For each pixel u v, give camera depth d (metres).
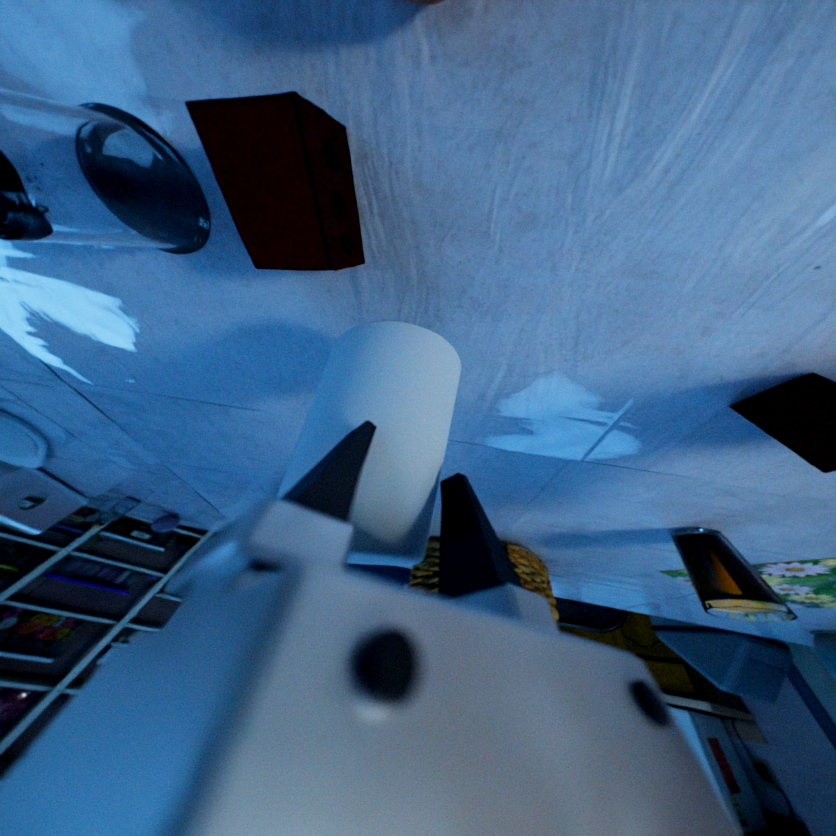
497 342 0.225
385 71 0.130
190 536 2.111
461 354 0.239
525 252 0.175
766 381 0.213
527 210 0.159
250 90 0.142
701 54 0.113
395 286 0.205
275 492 0.552
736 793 1.386
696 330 0.193
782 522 0.347
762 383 0.214
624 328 0.200
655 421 0.260
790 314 0.177
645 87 0.121
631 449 0.293
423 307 0.213
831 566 0.407
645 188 0.145
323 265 0.157
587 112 0.129
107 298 0.257
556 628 0.069
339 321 0.235
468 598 0.074
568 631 2.129
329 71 0.133
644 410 0.252
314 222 0.141
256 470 0.488
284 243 0.151
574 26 0.113
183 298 0.243
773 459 0.271
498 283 0.191
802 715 1.565
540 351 0.225
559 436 0.296
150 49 0.137
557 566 0.607
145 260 0.222
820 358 0.194
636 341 0.206
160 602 2.007
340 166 0.147
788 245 0.152
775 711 1.628
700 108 0.123
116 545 2.045
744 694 1.136
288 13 0.122
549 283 0.186
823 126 0.121
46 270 0.244
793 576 0.451
